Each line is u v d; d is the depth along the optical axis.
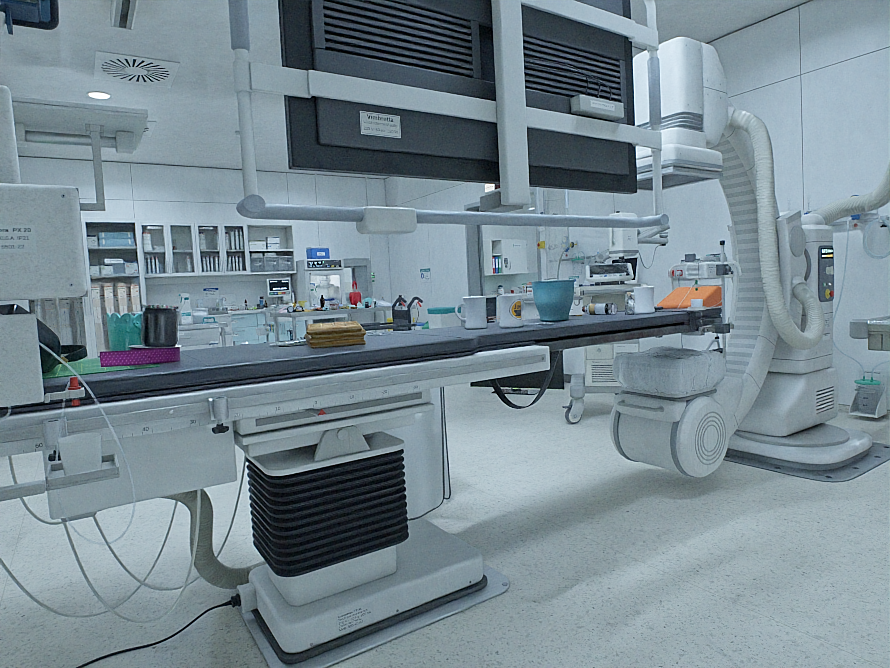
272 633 1.662
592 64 1.952
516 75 1.675
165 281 7.818
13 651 1.684
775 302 2.740
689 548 2.136
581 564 2.064
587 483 2.903
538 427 4.111
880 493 2.538
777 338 3.321
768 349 3.115
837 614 1.659
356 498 1.707
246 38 1.310
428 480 2.589
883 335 0.886
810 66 4.039
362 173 1.534
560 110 1.868
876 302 3.824
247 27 1.313
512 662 1.539
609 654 1.549
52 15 0.873
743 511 2.442
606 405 4.720
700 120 2.652
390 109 1.528
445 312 7.770
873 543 2.077
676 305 2.799
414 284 9.104
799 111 4.130
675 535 2.253
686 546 2.154
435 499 2.617
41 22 0.865
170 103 5.452
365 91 1.456
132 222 7.027
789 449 2.971
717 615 1.697
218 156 7.560
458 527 2.449
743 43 4.428
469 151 1.673
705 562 2.022
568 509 2.580
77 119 1.227
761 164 2.750
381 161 1.538
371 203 9.548
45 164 7.061
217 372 1.353
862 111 3.794
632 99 2.089
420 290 8.961
